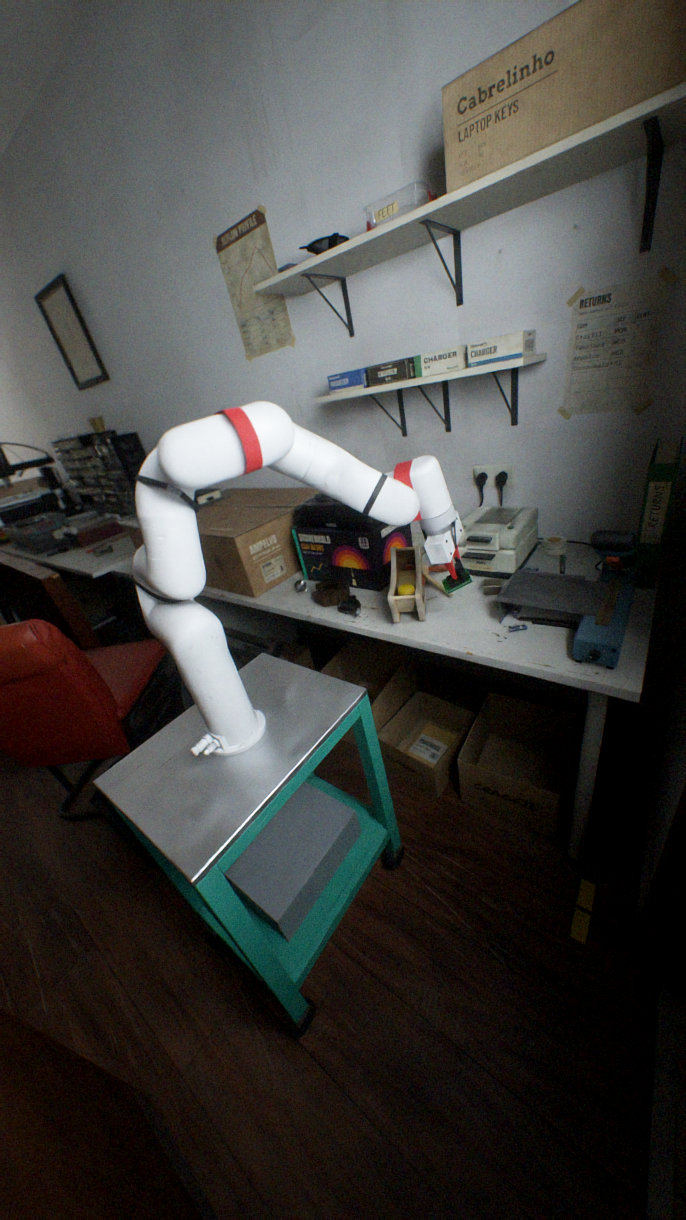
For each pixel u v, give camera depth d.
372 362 1.453
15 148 1.937
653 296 0.972
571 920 1.034
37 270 2.314
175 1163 0.749
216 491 1.823
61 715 1.310
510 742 1.538
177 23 1.270
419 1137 0.782
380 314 1.355
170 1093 0.892
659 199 0.894
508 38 0.904
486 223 1.083
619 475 1.193
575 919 1.034
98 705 1.329
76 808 1.633
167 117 1.437
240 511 1.566
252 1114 0.844
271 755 0.774
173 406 2.220
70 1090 0.624
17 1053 0.575
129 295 1.989
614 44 0.694
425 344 1.321
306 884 0.932
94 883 1.344
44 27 1.447
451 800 1.379
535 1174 0.724
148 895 1.278
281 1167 0.779
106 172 1.705
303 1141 0.802
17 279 2.473
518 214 1.038
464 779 1.298
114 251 1.901
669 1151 0.720
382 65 1.045
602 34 0.696
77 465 2.893
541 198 1.000
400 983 0.985
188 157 1.466
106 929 1.212
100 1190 0.507
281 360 1.670
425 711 1.700
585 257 1.007
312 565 1.382
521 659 0.863
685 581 1.232
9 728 1.336
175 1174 0.717
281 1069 0.894
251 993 1.019
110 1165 0.567
